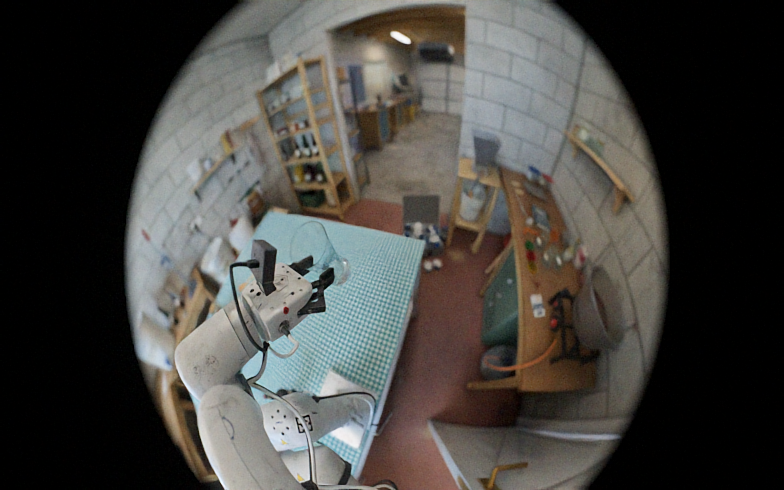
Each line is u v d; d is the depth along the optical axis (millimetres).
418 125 4618
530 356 479
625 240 256
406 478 710
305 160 1619
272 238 901
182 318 509
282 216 1016
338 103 1376
